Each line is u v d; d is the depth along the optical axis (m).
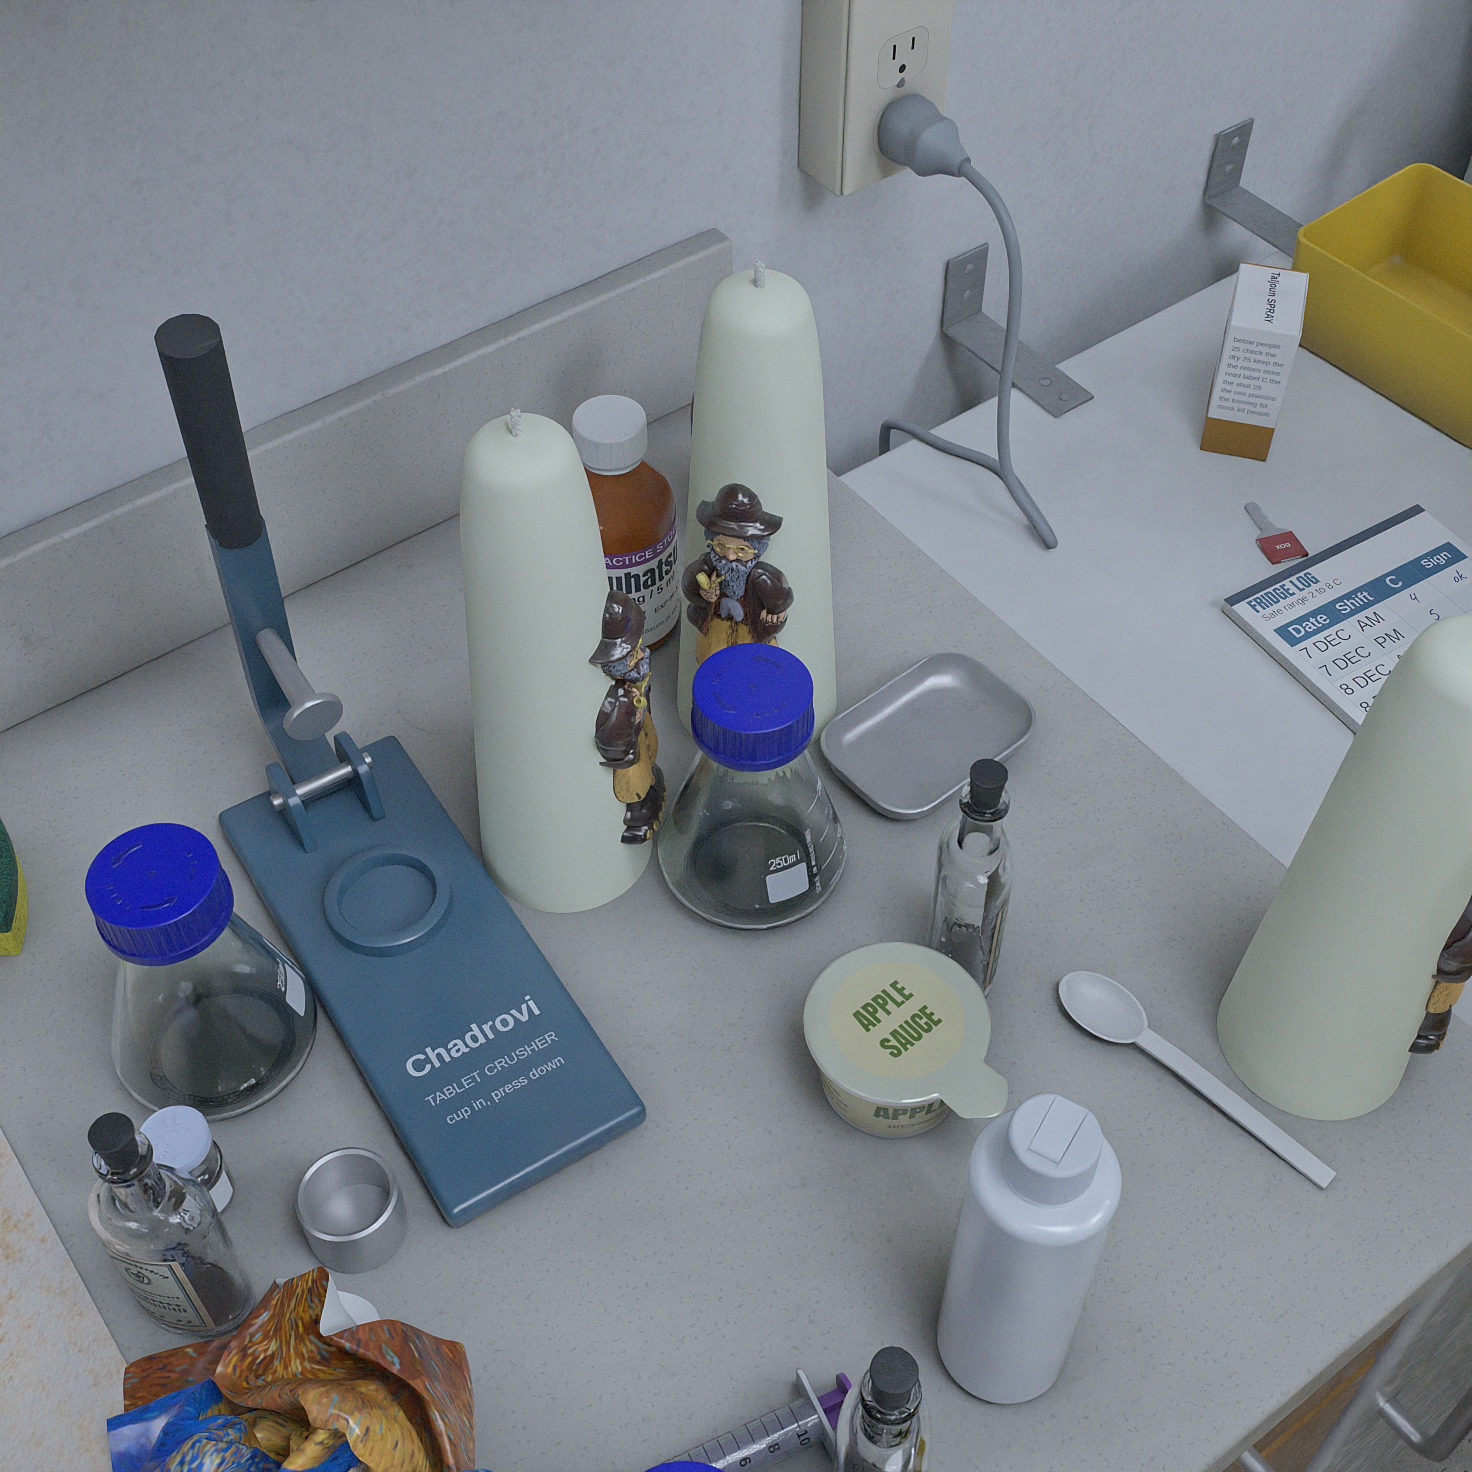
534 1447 0.694
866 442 1.244
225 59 0.791
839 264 1.114
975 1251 0.624
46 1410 0.703
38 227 0.787
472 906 0.833
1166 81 1.197
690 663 0.886
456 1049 0.786
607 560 0.895
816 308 1.127
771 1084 0.793
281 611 0.813
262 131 0.823
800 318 0.742
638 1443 0.695
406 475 0.977
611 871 0.841
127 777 0.903
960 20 1.047
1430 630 0.626
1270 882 0.859
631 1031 0.810
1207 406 1.153
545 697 0.751
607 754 0.785
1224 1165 0.767
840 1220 0.752
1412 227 1.231
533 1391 0.708
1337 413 1.157
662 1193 0.760
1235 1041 0.788
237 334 0.883
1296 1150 0.767
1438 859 0.659
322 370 0.927
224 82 0.798
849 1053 0.747
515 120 0.903
